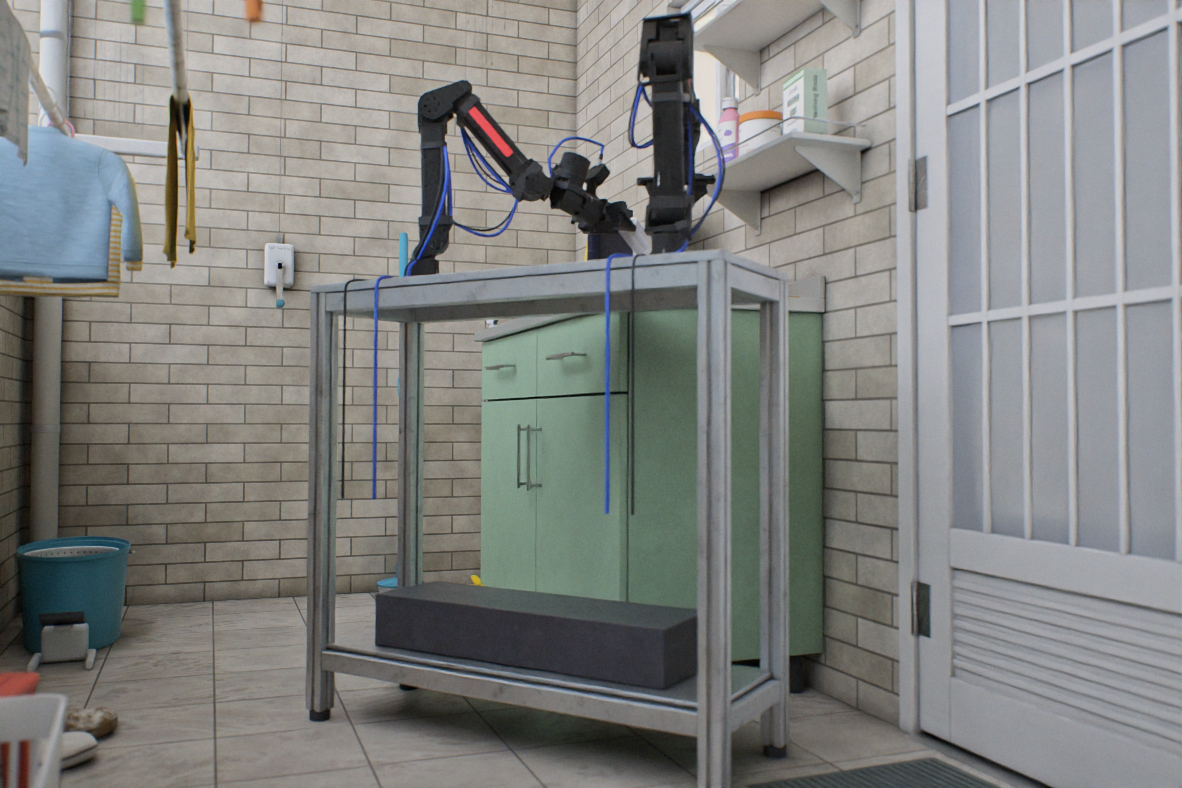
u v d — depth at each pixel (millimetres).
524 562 2665
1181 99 1434
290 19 3427
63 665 2434
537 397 2646
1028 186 1696
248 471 3340
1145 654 1478
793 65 2363
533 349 2617
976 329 1812
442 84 3602
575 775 1698
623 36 3351
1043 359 1665
